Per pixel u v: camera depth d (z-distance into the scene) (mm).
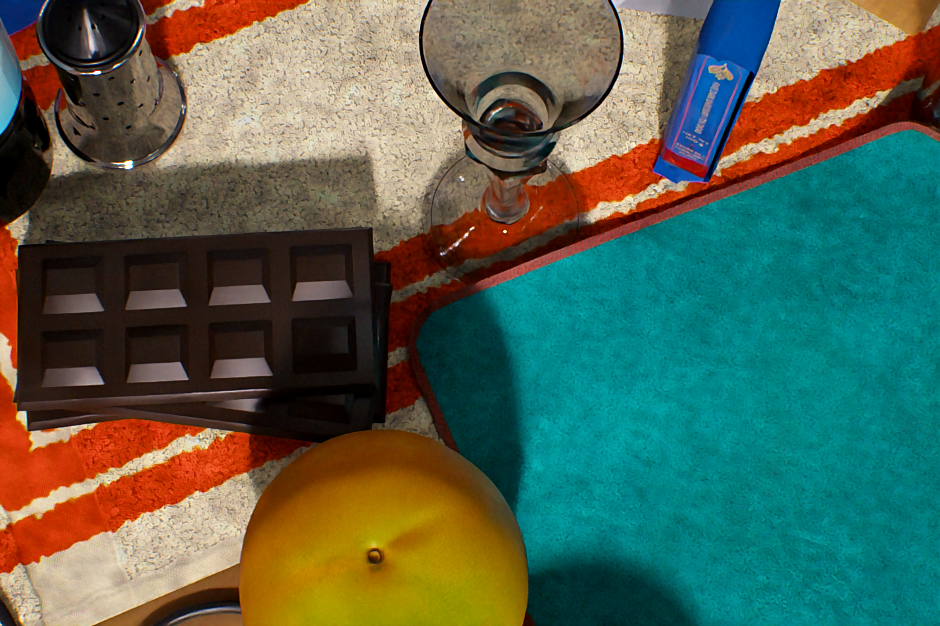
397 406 784
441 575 675
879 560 771
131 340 758
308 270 766
